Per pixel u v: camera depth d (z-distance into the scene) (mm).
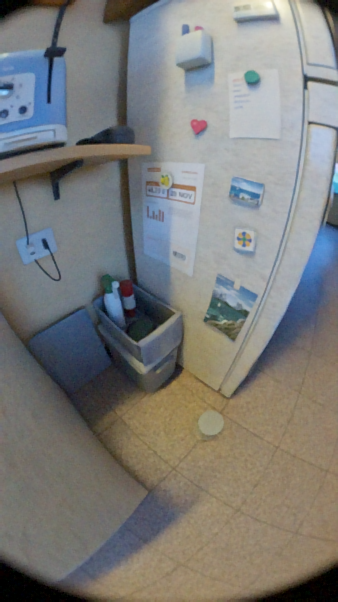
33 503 56
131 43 197
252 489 373
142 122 358
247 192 297
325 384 692
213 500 359
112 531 88
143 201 501
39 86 100
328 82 89
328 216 4361
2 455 79
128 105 348
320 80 96
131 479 389
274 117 190
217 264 433
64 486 122
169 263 550
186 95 253
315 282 1509
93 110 350
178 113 291
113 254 683
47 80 109
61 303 584
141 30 153
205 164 327
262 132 220
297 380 745
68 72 215
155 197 463
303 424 554
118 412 655
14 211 346
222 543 196
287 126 187
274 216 289
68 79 232
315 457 411
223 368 606
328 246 2509
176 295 601
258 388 741
